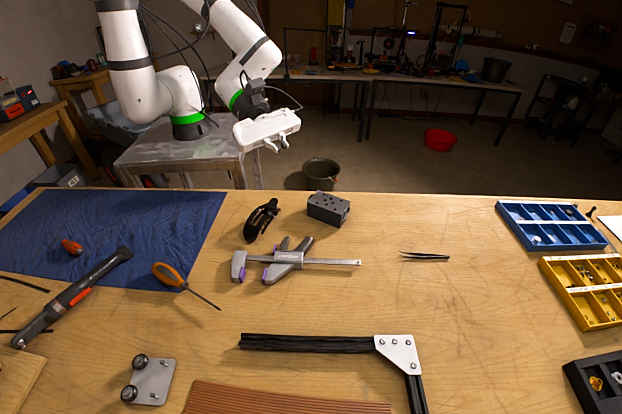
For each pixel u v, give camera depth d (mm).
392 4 2802
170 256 507
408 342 360
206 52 3085
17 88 1569
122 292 437
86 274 431
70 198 653
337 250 530
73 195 664
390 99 3462
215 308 423
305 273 484
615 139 3220
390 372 348
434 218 611
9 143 1379
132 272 472
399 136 3012
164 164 794
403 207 643
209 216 605
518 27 2830
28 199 648
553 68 2993
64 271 462
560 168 2544
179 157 795
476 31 2820
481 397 314
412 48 3005
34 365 308
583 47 2836
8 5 1503
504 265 497
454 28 2835
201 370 345
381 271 489
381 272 487
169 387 321
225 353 366
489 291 450
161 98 695
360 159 2546
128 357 350
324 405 313
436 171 2397
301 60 3457
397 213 625
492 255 519
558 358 343
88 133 2520
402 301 438
